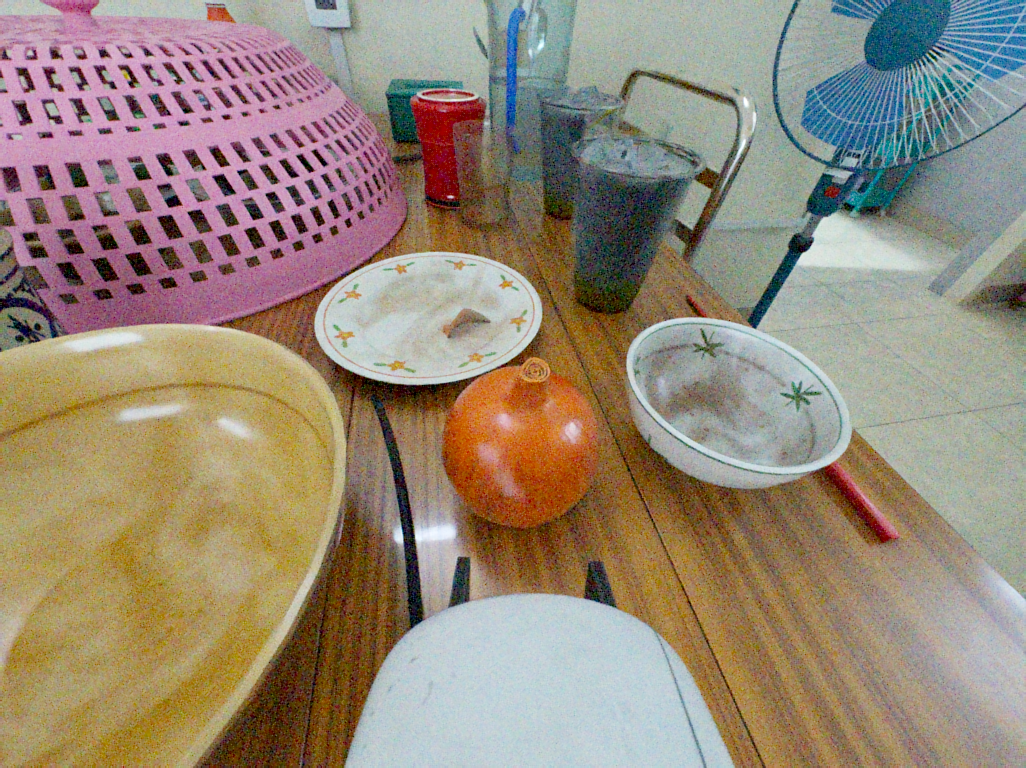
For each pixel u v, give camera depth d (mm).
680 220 599
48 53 247
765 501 224
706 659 169
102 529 180
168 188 478
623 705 65
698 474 193
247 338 177
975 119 2121
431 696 68
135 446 193
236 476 195
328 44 770
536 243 441
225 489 194
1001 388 1412
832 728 154
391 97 647
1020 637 180
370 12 749
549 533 205
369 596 180
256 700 96
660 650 81
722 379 259
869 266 2047
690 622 178
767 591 189
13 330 194
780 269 1066
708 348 258
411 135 689
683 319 248
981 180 2123
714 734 71
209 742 83
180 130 276
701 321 249
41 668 145
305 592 105
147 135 266
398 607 177
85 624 156
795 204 1244
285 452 193
